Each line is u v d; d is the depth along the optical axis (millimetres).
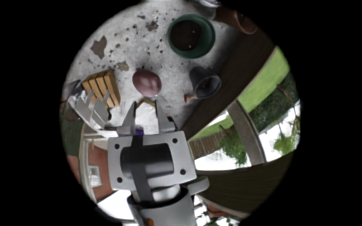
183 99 307
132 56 119
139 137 74
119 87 169
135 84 139
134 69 148
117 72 133
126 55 111
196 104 365
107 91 127
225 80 206
